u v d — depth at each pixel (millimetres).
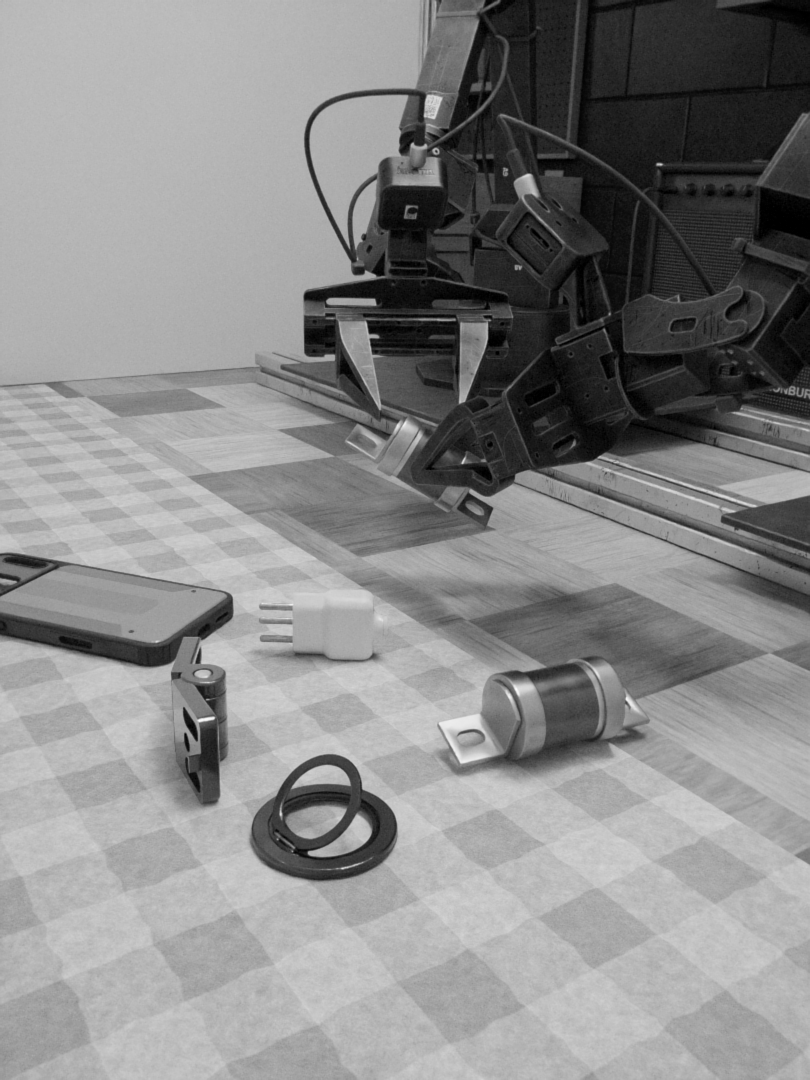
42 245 1200
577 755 457
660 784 436
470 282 2454
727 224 1722
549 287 523
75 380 1270
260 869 374
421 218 696
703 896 367
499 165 1017
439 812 411
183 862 376
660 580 676
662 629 600
